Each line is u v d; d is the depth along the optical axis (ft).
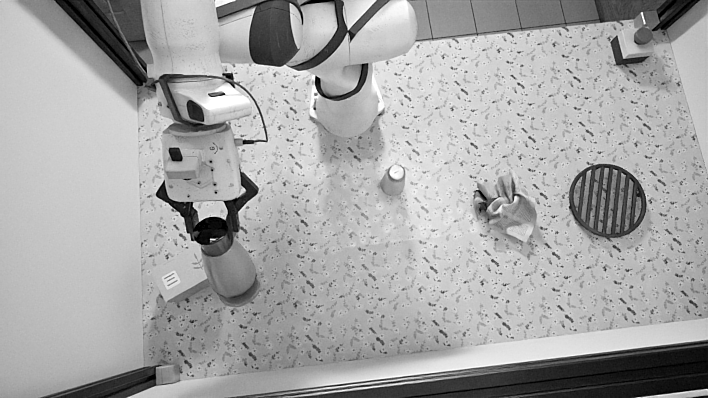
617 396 1.480
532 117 3.769
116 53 3.398
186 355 3.401
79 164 2.833
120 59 3.463
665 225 3.583
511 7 6.912
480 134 3.741
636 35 3.633
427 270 3.520
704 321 3.252
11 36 2.341
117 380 2.740
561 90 3.816
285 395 1.509
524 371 1.496
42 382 2.280
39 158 2.454
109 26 3.171
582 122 3.758
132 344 3.250
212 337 3.426
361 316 3.453
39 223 2.394
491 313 3.453
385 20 2.544
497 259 3.535
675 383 1.487
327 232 3.583
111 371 2.931
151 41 1.786
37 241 2.362
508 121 3.762
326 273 3.519
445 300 3.474
